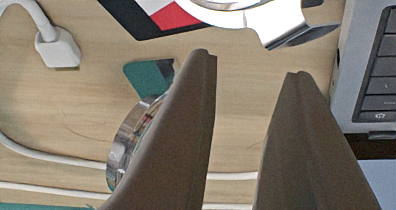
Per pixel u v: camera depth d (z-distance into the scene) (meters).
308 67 0.365
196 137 0.057
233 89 0.394
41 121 0.449
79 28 0.333
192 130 0.057
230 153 0.497
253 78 0.380
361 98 0.365
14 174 0.562
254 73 0.374
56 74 0.382
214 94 0.065
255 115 0.429
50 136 0.475
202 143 0.057
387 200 0.401
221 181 0.561
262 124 0.443
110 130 0.461
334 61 0.358
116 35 0.339
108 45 0.349
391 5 0.277
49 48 0.332
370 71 0.335
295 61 0.359
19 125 0.457
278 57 0.356
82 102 0.418
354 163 0.059
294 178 0.061
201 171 0.054
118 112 0.431
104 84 0.393
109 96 0.409
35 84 0.395
